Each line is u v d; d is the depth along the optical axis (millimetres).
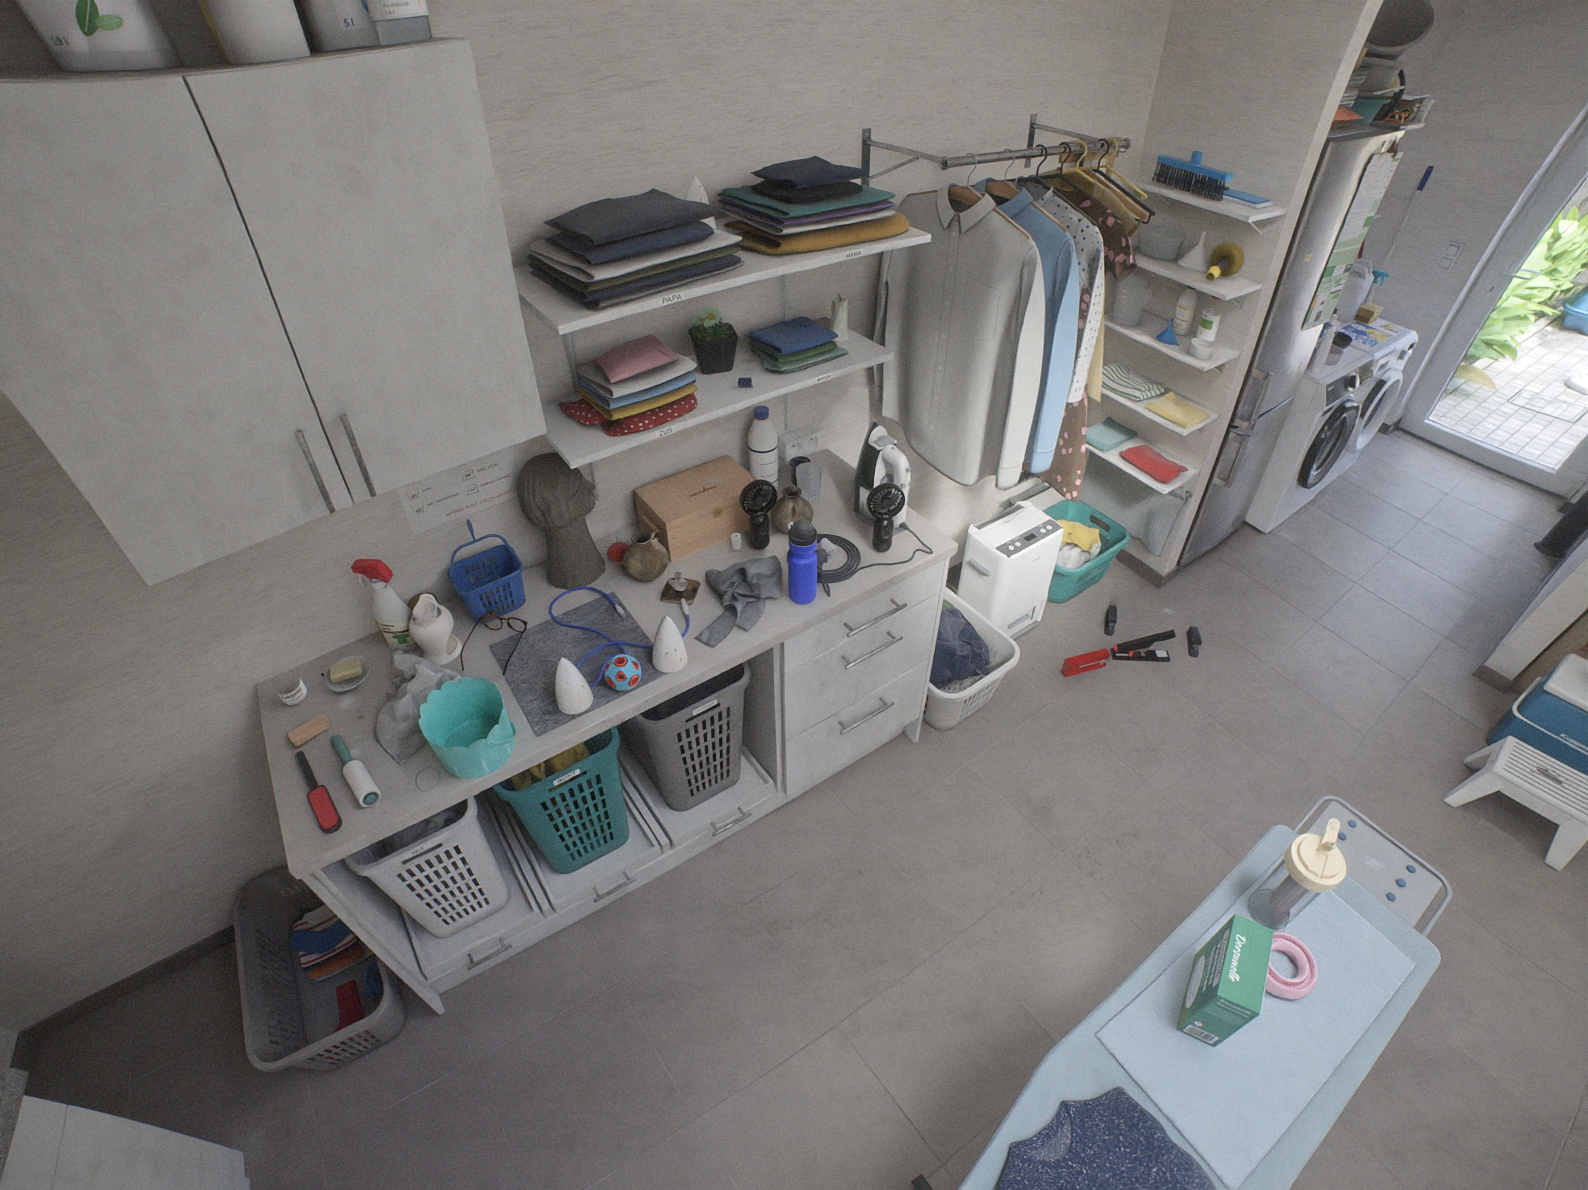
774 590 1927
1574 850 2128
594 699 1700
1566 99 3157
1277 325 2537
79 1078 1828
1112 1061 1142
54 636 1397
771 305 2034
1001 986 2044
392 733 1618
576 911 2186
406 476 1373
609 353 1682
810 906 2257
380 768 1559
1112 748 2652
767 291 2000
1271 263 2302
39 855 1622
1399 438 4288
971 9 1819
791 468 2261
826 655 2060
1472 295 3800
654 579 2003
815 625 1917
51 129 824
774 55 1621
